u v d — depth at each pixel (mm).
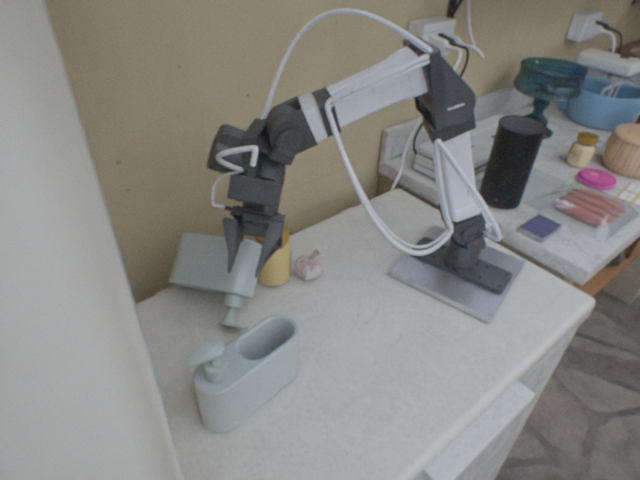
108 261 81
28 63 59
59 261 73
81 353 84
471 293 894
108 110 760
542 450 1563
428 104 709
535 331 842
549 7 1485
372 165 1293
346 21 986
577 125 1543
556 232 1043
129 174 838
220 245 822
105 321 85
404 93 678
